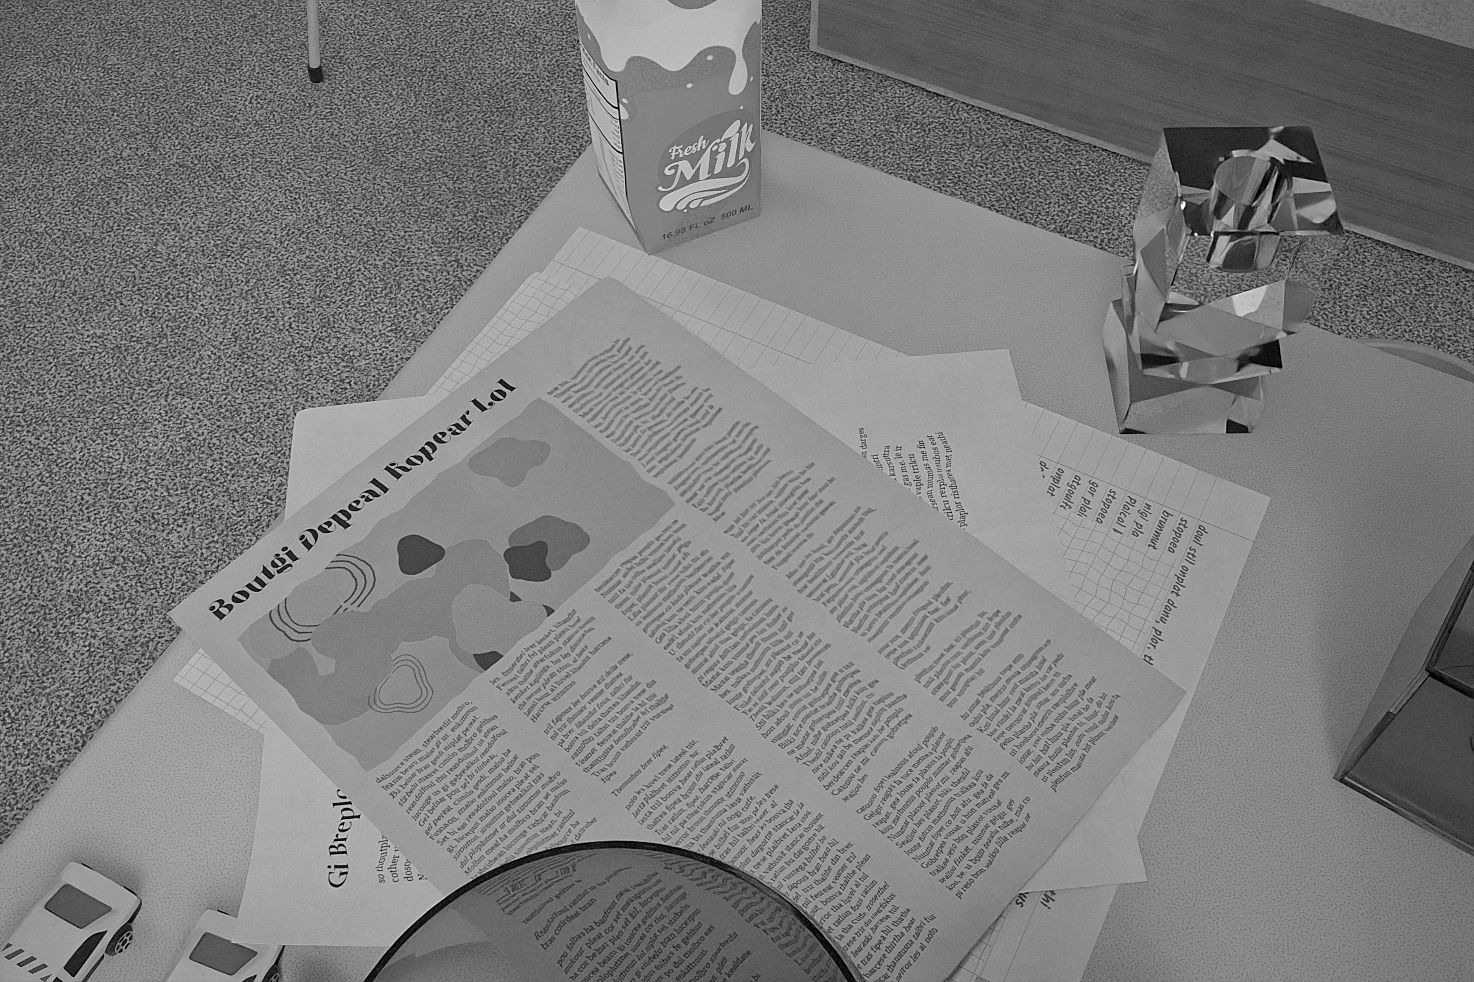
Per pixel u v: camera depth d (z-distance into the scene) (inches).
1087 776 18.72
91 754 19.13
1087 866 18.09
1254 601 20.22
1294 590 20.31
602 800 18.60
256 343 69.15
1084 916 17.78
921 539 20.75
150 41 81.51
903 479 21.36
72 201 74.56
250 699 19.52
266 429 66.30
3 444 65.98
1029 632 19.89
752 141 23.01
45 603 61.32
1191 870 18.10
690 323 23.13
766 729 19.13
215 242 72.85
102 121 77.89
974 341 22.88
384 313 70.11
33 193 74.91
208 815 18.63
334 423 22.10
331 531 20.93
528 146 76.47
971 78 76.11
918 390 22.30
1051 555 20.60
